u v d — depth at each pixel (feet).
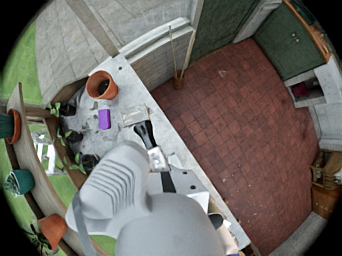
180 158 1.804
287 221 4.797
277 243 4.799
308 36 2.035
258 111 4.770
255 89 4.768
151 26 4.742
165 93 4.748
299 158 4.790
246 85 4.766
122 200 0.192
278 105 4.777
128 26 4.736
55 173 3.104
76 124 1.795
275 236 4.794
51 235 0.472
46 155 3.572
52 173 2.993
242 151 4.767
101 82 1.652
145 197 0.221
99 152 1.798
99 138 1.798
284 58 3.756
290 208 4.795
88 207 0.178
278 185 4.783
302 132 4.789
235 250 1.113
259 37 4.219
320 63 2.193
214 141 4.760
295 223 4.805
